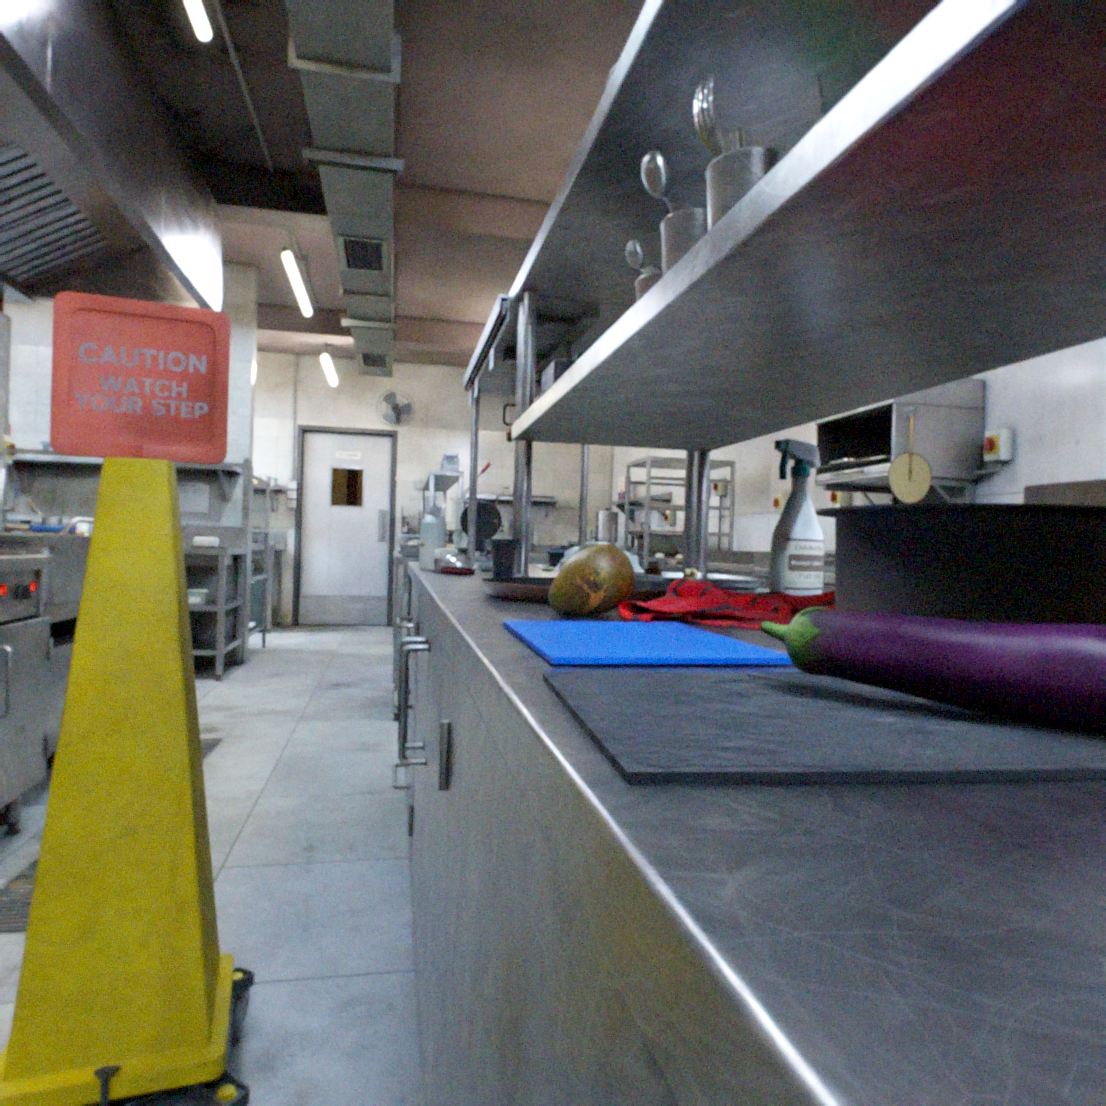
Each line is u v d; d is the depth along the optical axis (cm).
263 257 538.9
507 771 39.6
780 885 16.7
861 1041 11.4
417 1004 125.9
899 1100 10.2
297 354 815.3
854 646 34.6
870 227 58.0
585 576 79.8
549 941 28.7
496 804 43.3
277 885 203.8
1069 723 30.1
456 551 199.4
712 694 36.7
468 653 57.0
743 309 78.5
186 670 122.3
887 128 44.6
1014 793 24.0
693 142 111.3
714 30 87.3
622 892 18.7
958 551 52.4
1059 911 15.9
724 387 115.8
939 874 17.6
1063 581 51.0
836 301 75.1
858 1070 10.8
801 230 58.9
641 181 123.6
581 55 307.4
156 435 123.8
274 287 602.5
